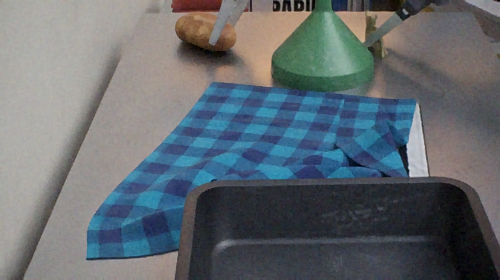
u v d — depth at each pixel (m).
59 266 0.899
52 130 1.167
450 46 1.430
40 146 1.109
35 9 1.081
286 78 1.293
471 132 1.151
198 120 1.197
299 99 1.250
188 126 1.182
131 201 1.007
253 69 1.357
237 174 0.993
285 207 0.915
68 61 1.251
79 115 1.320
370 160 1.057
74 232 0.957
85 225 0.970
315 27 1.283
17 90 1.012
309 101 1.242
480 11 1.672
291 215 0.918
